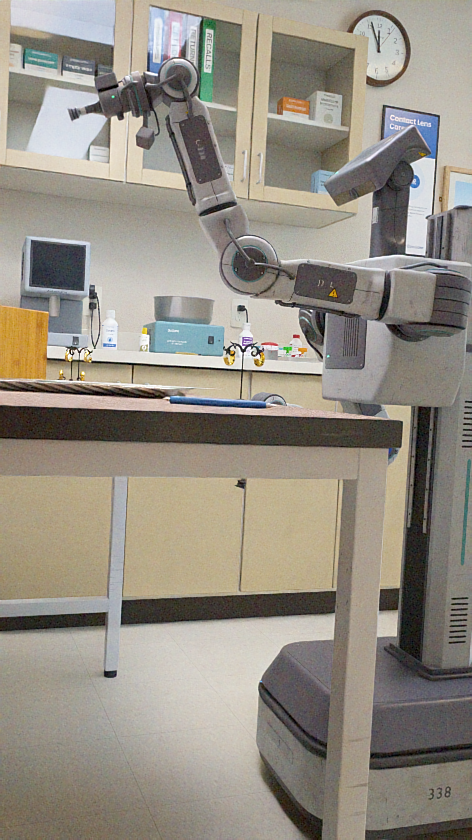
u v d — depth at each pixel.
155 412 0.762
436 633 1.578
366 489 0.853
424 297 1.302
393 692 1.485
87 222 3.023
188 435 0.774
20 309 1.463
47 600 2.111
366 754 0.874
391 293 1.300
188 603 2.707
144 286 3.112
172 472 0.781
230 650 2.439
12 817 1.476
